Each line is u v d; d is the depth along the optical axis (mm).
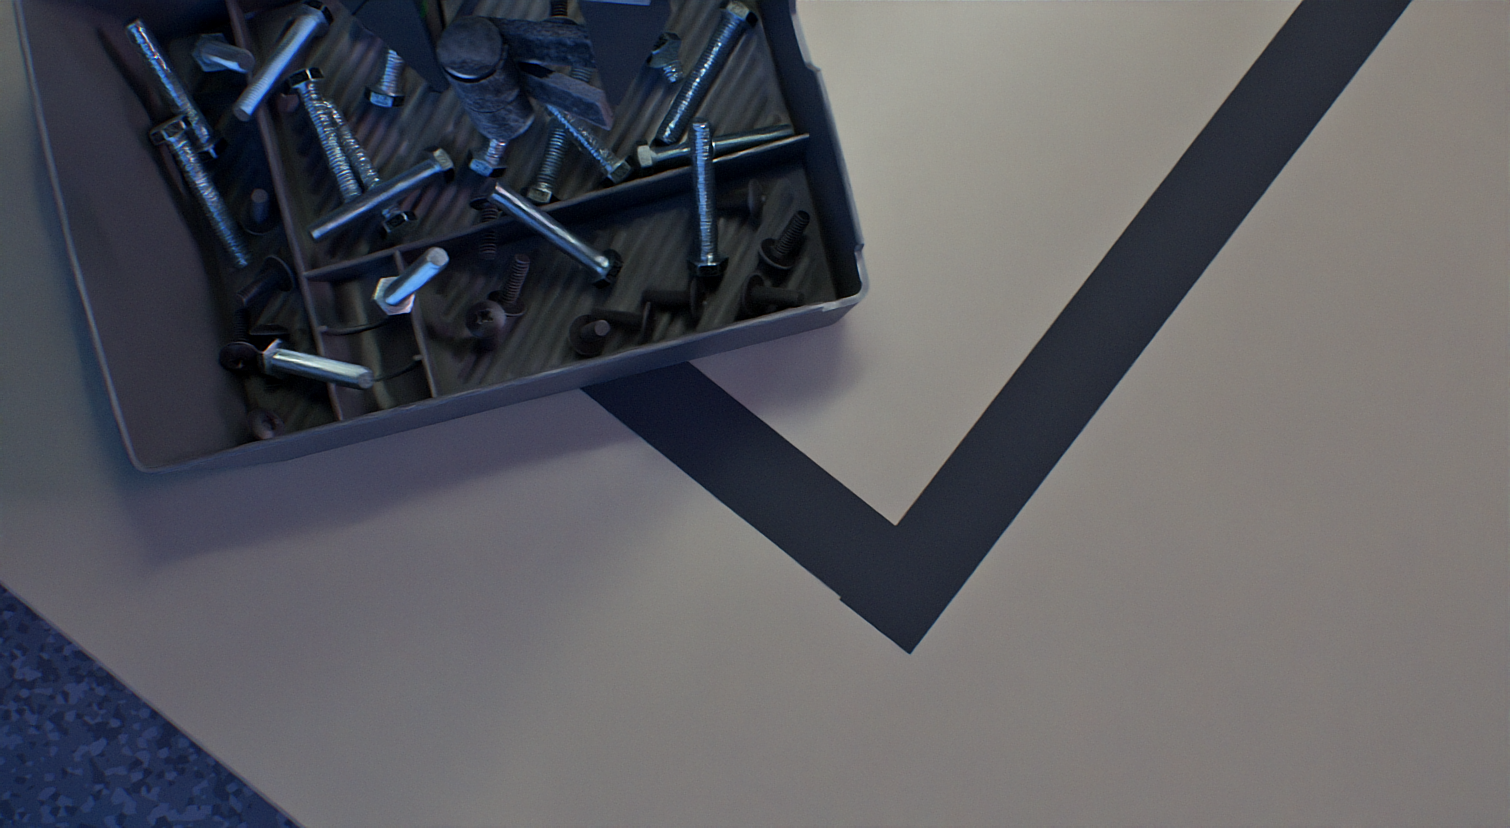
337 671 937
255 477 946
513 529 944
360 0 757
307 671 937
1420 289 957
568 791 931
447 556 943
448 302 950
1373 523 946
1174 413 951
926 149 964
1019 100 966
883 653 938
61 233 958
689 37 964
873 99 966
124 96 934
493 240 938
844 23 970
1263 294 957
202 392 921
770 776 932
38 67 893
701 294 940
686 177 941
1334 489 947
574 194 957
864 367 953
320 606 940
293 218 942
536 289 952
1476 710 936
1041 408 951
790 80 948
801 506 945
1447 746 935
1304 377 953
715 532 944
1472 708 937
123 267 904
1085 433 950
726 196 949
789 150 945
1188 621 940
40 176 961
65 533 943
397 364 941
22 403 950
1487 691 937
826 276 952
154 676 936
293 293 951
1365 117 966
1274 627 940
